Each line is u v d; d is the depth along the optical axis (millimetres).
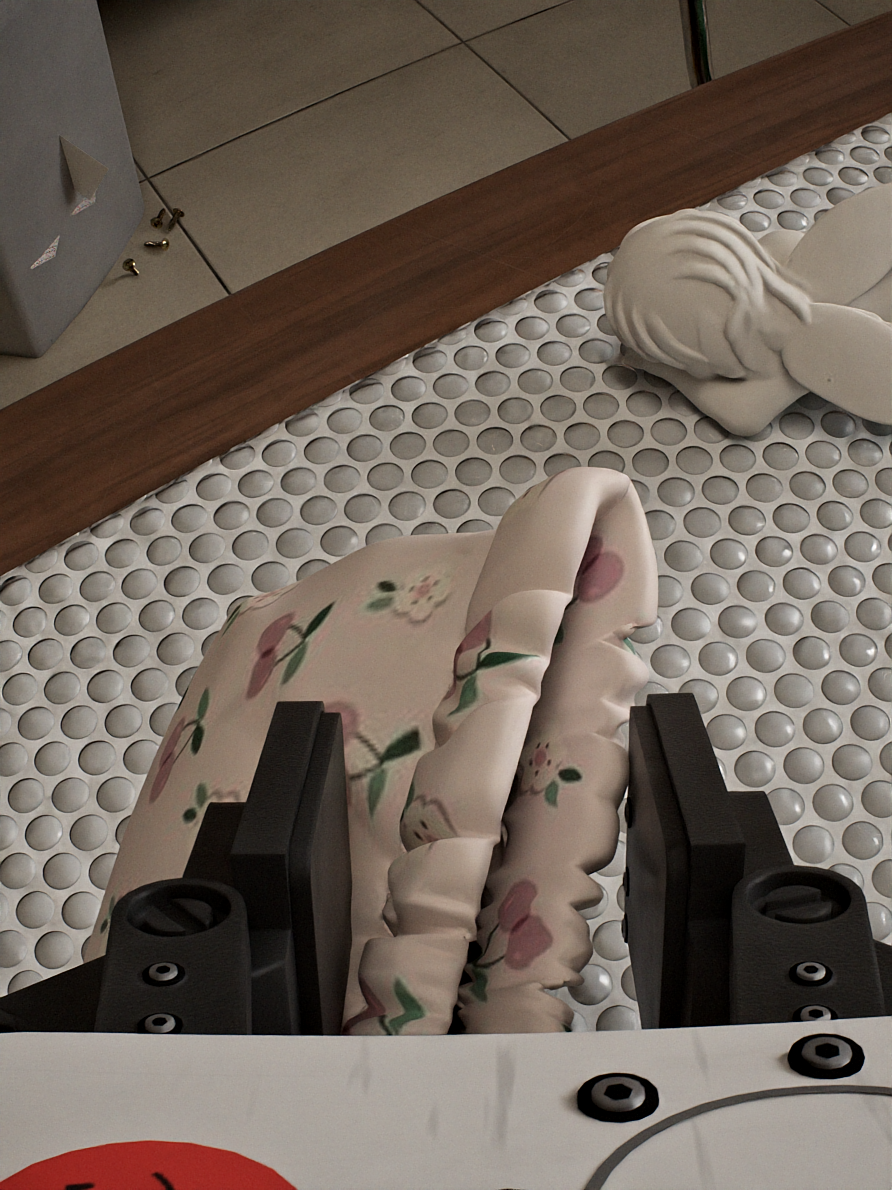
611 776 170
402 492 378
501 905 175
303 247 1510
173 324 423
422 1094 91
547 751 180
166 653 357
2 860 330
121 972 120
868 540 357
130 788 338
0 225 1309
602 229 428
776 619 351
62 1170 82
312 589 231
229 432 398
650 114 456
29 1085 93
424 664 193
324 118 1626
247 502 380
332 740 163
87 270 1469
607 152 447
